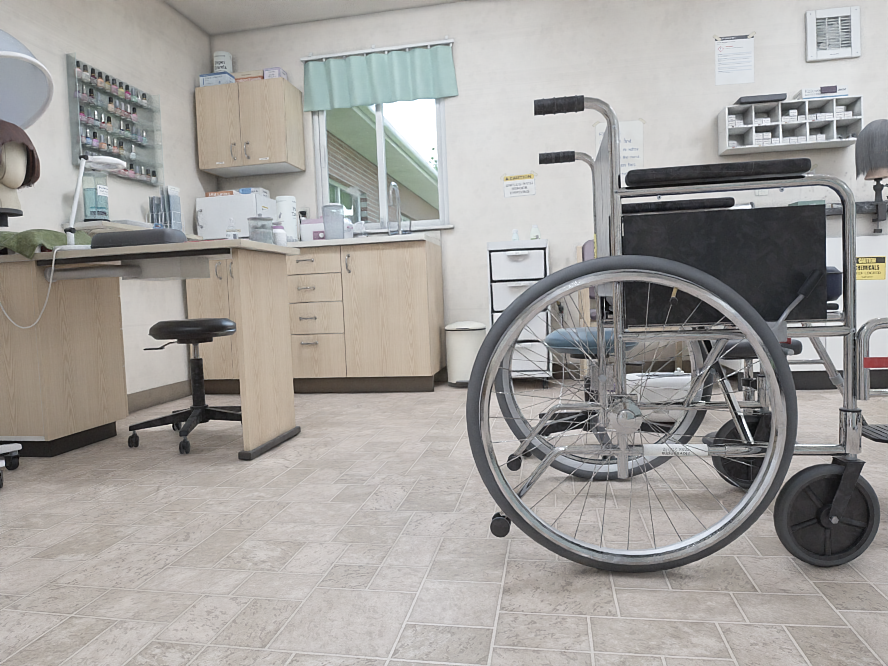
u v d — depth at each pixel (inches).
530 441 65.51
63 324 89.03
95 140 113.22
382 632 37.83
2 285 85.52
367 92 150.37
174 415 93.69
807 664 32.55
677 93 136.69
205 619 40.17
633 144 139.06
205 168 146.50
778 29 132.05
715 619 37.56
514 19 142.27
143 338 127.40
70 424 89.69
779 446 40.56
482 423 44.21
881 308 111.45
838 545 43.64
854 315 42.44
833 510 42.78
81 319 92.55
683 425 64.54
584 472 66.43
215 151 145.76
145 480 73.53
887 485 60.29
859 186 130.97
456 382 136.37
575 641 35.94
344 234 143.11
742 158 135.01
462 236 147.56
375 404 120.78
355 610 40.68
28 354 85.38
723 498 59.01
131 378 123.31
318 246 134.59
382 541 52.22
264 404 85.94
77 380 91.35
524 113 143.15
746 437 45.24
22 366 85.69
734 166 42.74
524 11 141.75
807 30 130.12
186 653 36.23
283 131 142.31
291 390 94.97
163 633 38.57
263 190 149.69
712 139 135.92
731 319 40.85
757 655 33.62
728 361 124.84
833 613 37.47
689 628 36.71
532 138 143.15
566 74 140.87
